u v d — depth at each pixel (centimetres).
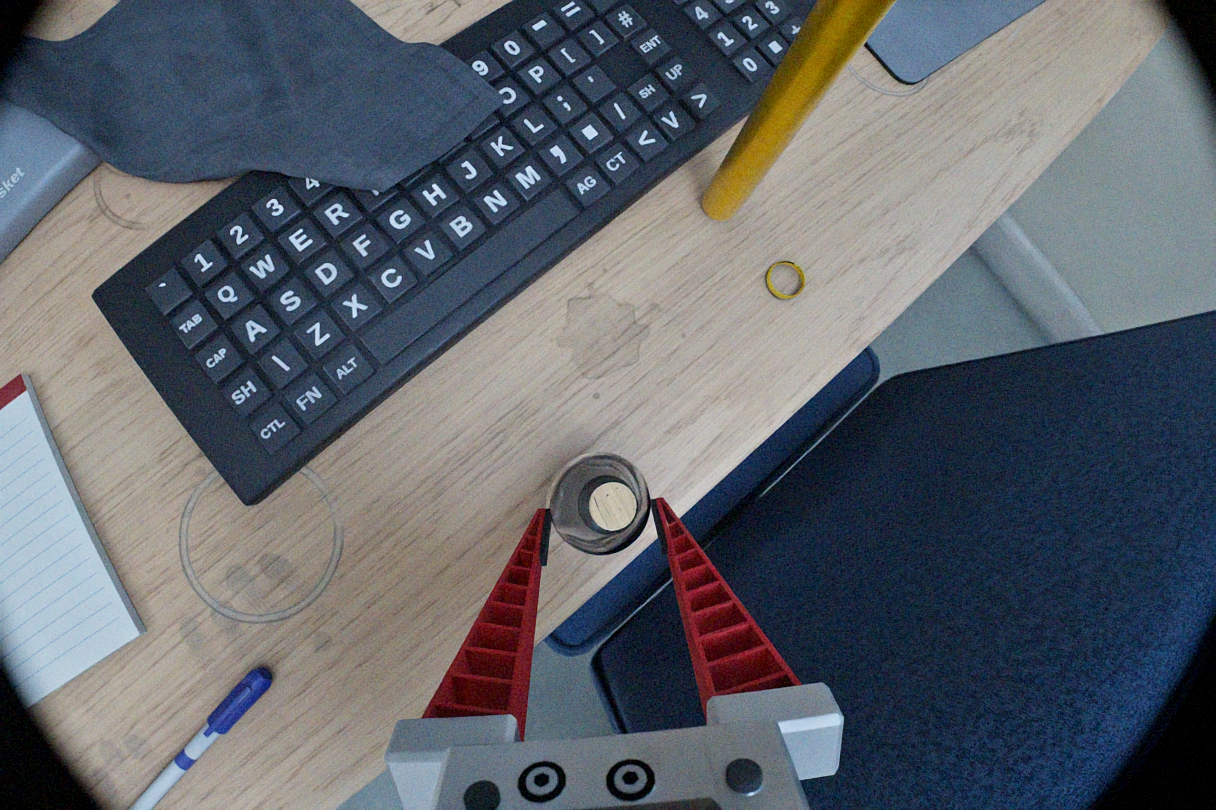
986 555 26.9
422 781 11.2
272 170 26.7
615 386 29.7
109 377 26.8
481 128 29.5
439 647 26.3
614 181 30.3
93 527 25.2
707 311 31.1
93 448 26.0
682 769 9.3
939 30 37.0
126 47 30.1
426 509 27.5
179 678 24.5
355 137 27.5
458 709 12.5
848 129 34.7
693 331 30.8
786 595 36.7
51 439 25.6
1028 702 18.1
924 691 22.1
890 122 35.2
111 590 24.3
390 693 25.6
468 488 27.9
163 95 29.8
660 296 31.0
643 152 30.8
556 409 29.1
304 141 27.1
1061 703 17.3
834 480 45.7
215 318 26.4
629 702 38.5
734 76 32.9
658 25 32.6
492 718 11.9
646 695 37.5
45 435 25.2
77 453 25.9
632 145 30.8
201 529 26.0
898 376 58.6
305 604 25.9
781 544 42.2
